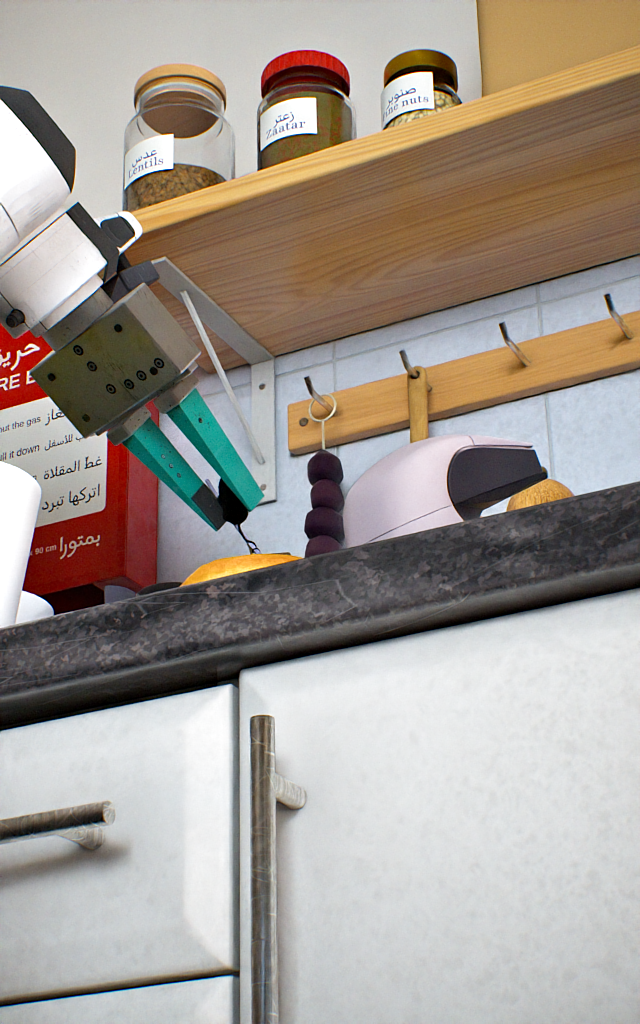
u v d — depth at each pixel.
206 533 1.764
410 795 0.885
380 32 1.910
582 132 1.499
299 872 0.897
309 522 1.636
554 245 1.641
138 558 1.736
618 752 0.846
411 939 0.858
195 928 0.914
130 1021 0.911
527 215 1.599
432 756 0.888
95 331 1.361
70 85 2.094
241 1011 0.891
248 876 0.914
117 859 0.947
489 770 0.872
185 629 0.956
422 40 1.880
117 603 0.984
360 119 1.879
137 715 0.979
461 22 1.866
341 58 1.922
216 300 1.710
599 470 1.597
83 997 0.934
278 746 0.929
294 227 1.608
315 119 1.602
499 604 0.900
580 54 1.500
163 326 1.354
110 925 0.935
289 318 1.740
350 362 1.761
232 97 1.972
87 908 0.945
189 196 1.600
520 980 0.827
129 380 1.373
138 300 1.347
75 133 2.061
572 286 1.679
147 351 1.350
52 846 0.969
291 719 0.931
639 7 1.491
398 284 1.692
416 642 0.920
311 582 0.932
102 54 2.089
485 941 0.841
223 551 1.747
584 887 0.830
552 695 0.871
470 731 0.884
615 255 1.657
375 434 1.713
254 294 1.702
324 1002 0.866
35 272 1.333
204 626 0.952
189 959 0.912
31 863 0.971
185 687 0.993
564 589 0.886
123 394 1.383
